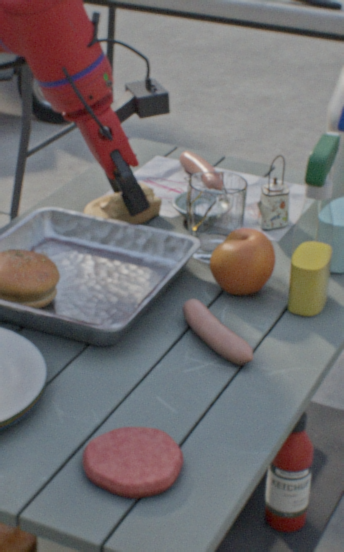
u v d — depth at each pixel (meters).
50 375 1.229
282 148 3.597
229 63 4.426
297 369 1.254
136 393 1.202
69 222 1.524
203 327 1.285
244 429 1.147
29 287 1.326
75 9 1.394
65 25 1.388
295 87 4.172
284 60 4.484
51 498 1.040
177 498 1.045
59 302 1.372
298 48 4.645
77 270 1.450
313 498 1.686
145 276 1.440
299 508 1.597
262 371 1.248
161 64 4.390
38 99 3.717
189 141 3.631
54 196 1.669
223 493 1.054
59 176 3.337
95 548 0.989
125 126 3.742
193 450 1.113
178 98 4.020
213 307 1.377
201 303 1.327
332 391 2.332
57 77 1.423
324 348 1.296
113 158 1.490
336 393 2.325
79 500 1.039
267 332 1.331
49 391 1.200
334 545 1.905
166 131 3.710
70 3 1.386
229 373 1.242
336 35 2.279
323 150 1.287
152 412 1.170
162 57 4.476
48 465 1.085
